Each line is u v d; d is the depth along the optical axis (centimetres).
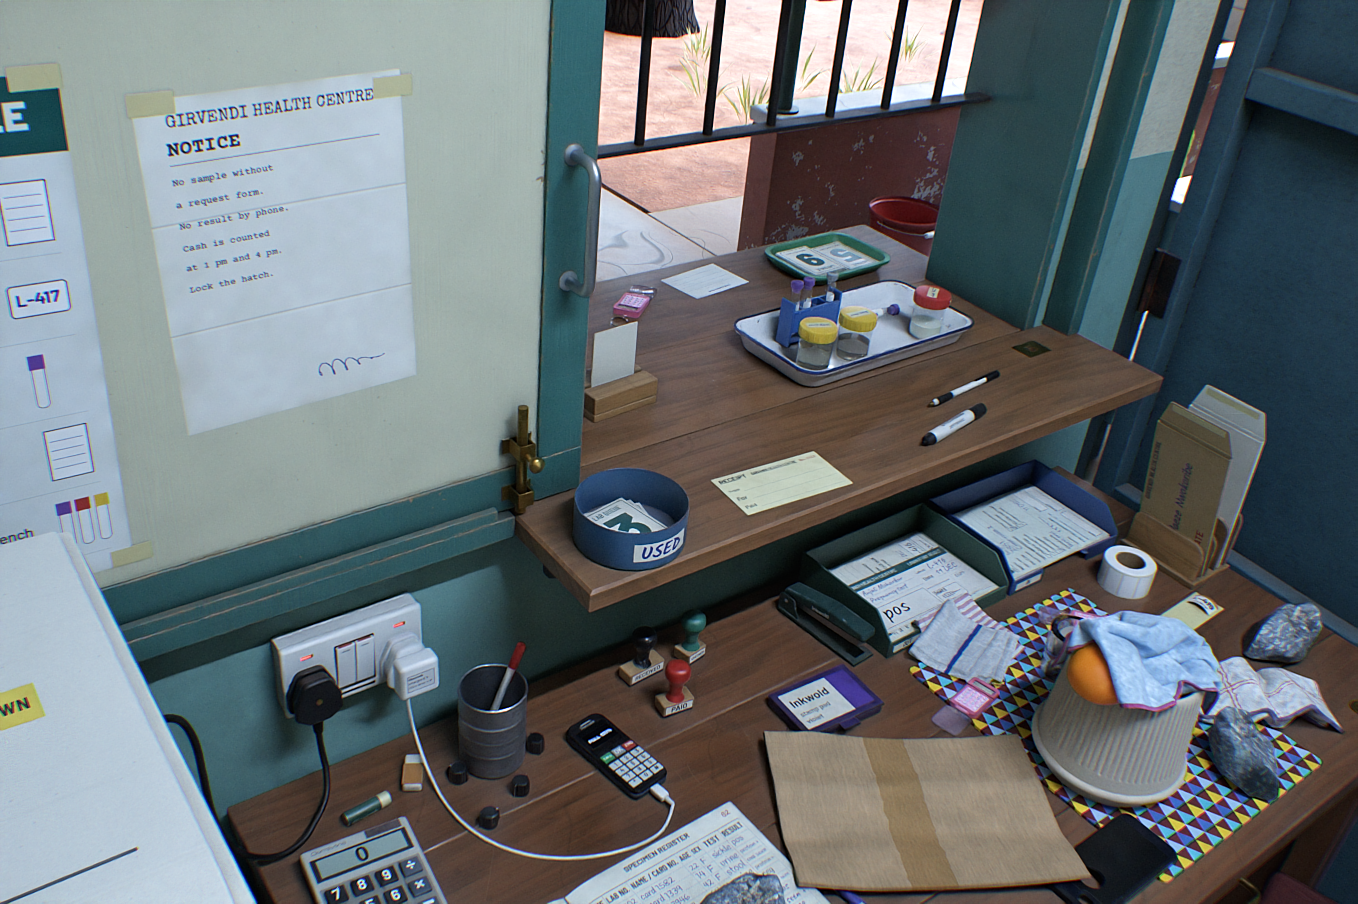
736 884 109.7
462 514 118.4
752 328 157.9
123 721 60.9
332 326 100.3
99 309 88.2
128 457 95.1
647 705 138.3
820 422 142.4
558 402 118.9
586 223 110.4
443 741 131.0
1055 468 190.0
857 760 132.6
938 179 459.6
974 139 166.7
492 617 133.3
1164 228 305.2
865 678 145.2
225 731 118.5
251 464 102.1
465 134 99.1
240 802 121.8
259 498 104.2
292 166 91.6
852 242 186.6
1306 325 167.8
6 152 79.5
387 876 113.2
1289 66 161.4
